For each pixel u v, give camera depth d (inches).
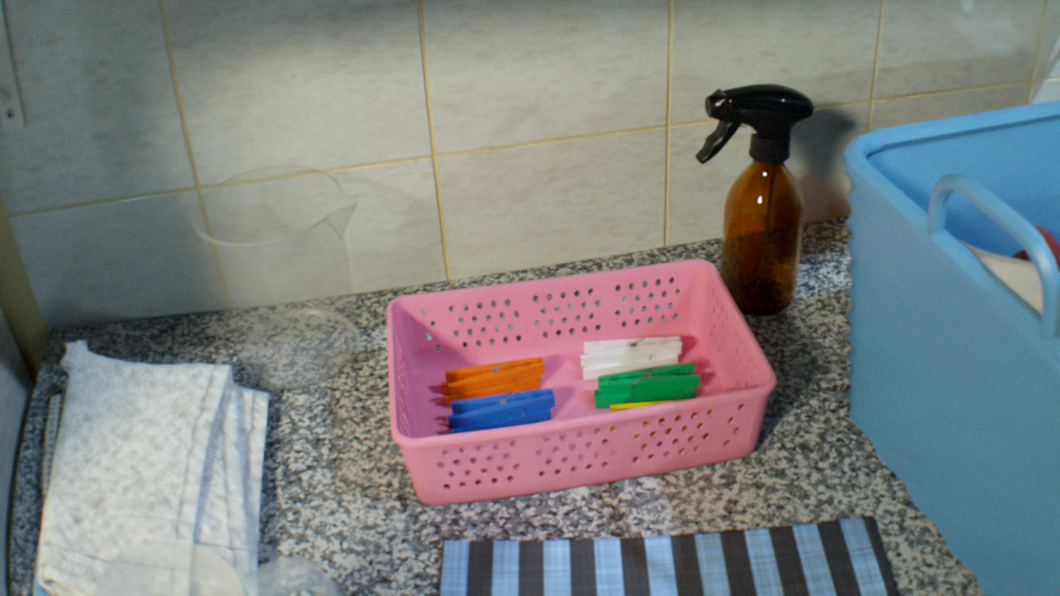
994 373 16.98
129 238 26.69
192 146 26.10
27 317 26.59
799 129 32.36
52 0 22.58
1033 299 15.89
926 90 33.29
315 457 22.92
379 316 28.78
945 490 19.88
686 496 22.14
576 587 19.37
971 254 17.45
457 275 30.97
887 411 22.23
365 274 29.91
